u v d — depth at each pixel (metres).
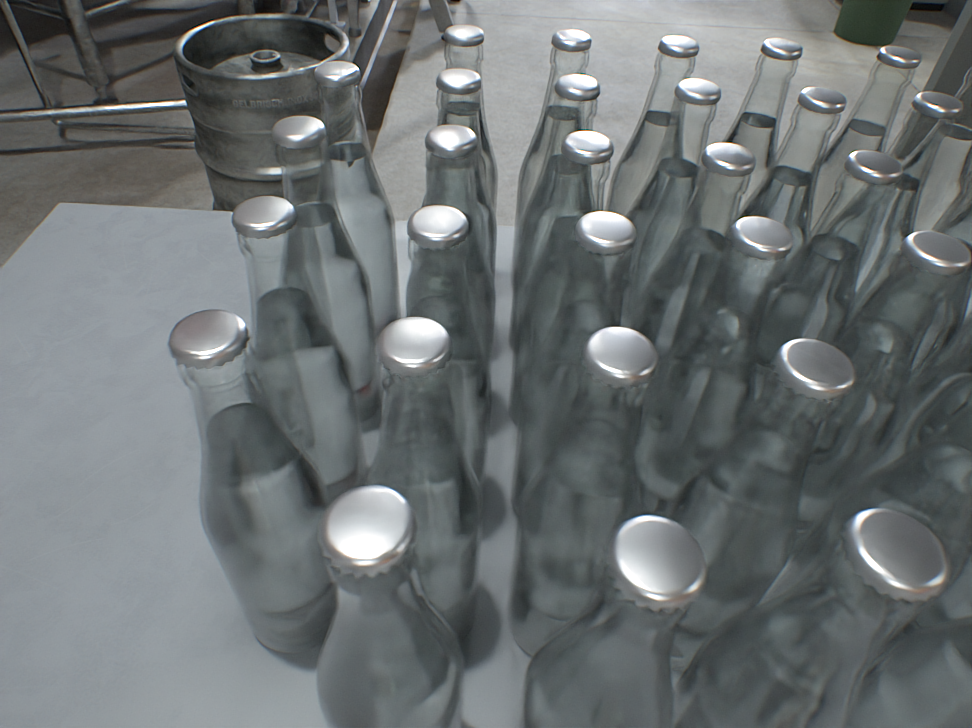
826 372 0.250
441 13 3.026
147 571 0.428
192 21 3.152
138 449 0.494
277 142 0.369
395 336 0.255
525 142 2.433
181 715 0.370
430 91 2.708
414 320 0.262
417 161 2.309
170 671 0.386
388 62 3.308
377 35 3.449
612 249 0.306
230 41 1.579
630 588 0.189
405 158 2.320
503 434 0.517
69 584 0.420
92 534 0.445
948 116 0.422
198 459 0.490
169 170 2.208
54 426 0.507
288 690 0.381
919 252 0.309
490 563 0.441
